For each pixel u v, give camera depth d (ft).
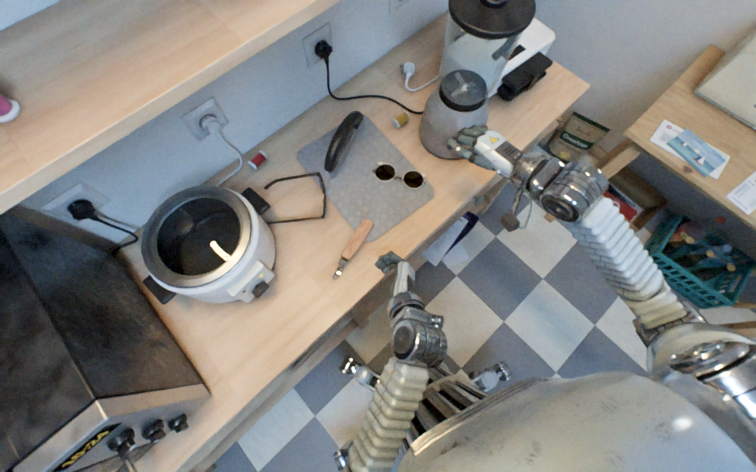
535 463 0.876
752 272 5.234
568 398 1.042
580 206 1.542
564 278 5.566
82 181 2.139
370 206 2.769
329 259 2.627
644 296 1.758
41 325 1.503
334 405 4.910
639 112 5.292
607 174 4.404
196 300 2.517
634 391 0.978
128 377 1.664
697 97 3.818
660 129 3.655
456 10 1.865
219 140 2.685
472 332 5.267
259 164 2.865
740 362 1.031
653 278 1.762
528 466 0.875
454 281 5.549
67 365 1.445
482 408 1.348
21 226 1.832
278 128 3.070
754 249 5.336
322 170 2.888
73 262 2.005
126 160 2.248
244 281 2.170
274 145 2.995
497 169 1.825
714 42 4.120
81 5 1.468
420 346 1.655
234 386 2.312
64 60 1.357
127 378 1.652
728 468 0.809
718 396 0.987
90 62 1.354
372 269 2.599
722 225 5.465
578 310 5.393
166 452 2.176
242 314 2.481
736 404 0.972
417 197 2.798
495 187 5.081
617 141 5.872
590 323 5.314
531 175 1.706
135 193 2.483
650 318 1.804
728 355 1.058
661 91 4.881
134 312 2.181
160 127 2.252
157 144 2.325
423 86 3.205
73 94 1.297
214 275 2.022
